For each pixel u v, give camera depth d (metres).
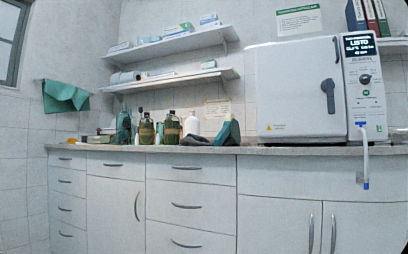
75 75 1.620
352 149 0.624
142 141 1.022
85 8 1.693
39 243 1.257
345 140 0.696
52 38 1.431
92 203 1.146
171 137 0.957
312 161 0.703
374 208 0.604
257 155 0.785
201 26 1.475
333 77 0.686
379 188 0.604
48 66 1.410
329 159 0.680
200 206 0.861
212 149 0.827
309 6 1.313
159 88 1.746
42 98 1.370
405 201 0.566
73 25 1.592
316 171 0.695
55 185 1.321
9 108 1.158
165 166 0.955
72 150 1.261
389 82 1.081
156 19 1.868
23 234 1.165
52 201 1.328
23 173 1.220
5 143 1.128
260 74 0.796
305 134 0.713
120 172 1.070
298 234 0.698
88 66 1.737
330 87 0.647
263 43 1.433
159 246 0.934
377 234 0.588
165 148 0.922
